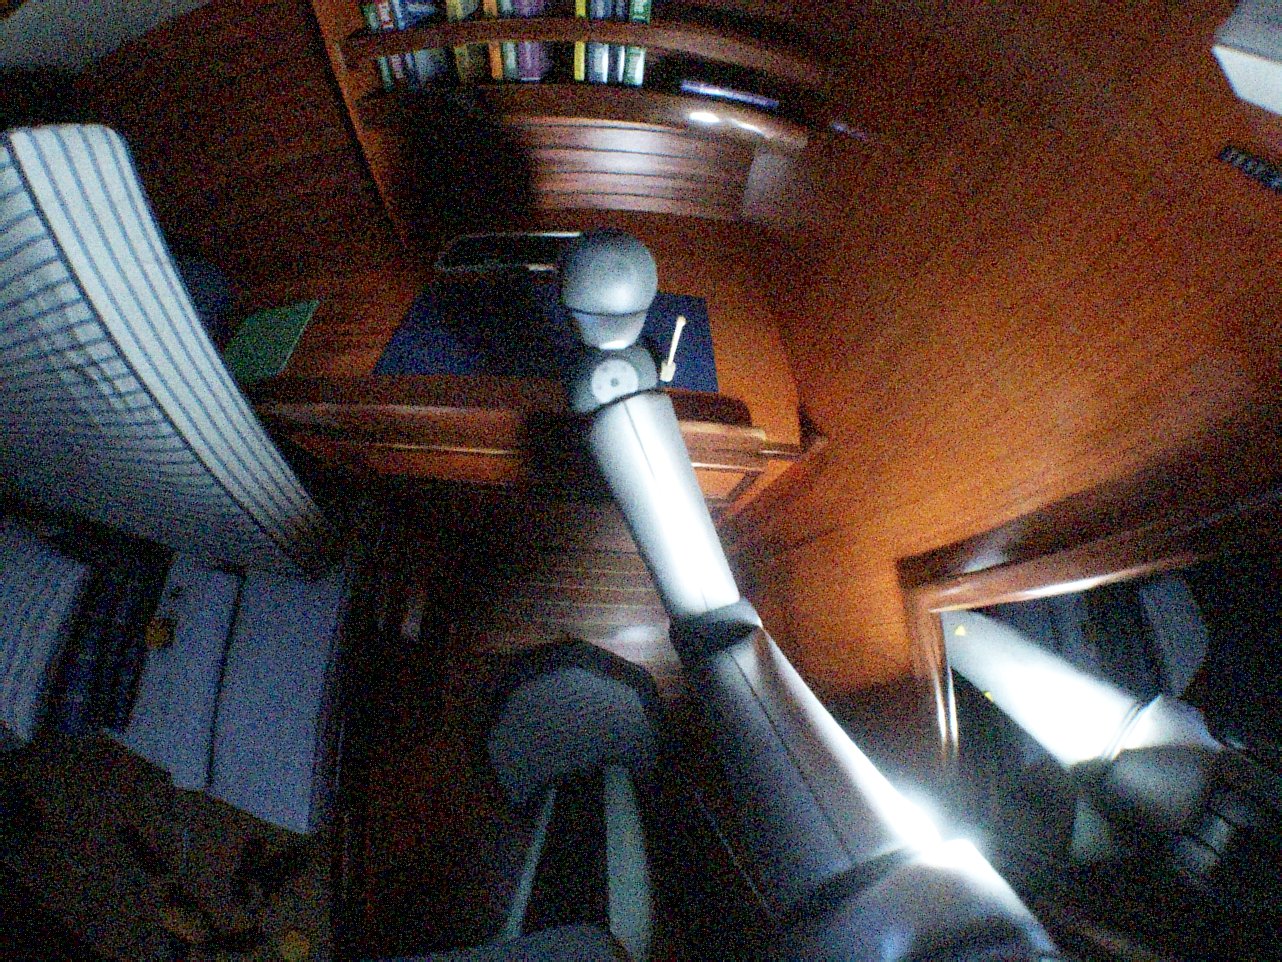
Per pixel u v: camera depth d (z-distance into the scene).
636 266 0.199
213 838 0.303
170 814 0.287
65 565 0.242
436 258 0.579
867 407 0.342
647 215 0.736
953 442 0.229
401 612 0.674
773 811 0.129
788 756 0.151
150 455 0.236
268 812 0.314
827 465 0.417
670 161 0.647
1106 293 0.104
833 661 0.353
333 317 0.482
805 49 0.360
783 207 0.521
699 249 0.675
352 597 0.557
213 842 0.298
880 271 0.306
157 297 0.180
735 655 0.253
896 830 0.094
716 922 0.447
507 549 1.167
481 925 0.576
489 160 0.593
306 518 0.446
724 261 0.663
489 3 0.259
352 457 0.473
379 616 0.611
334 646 0.495
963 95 0.155
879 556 0.309
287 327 0.459
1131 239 0.083
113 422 0.196
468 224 0.654
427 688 0.765
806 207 0.445
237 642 0.436
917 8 0.155
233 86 0.285
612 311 0.214
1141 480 0.094
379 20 0.241
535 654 1.020
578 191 0.694
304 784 0.361
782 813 0.124
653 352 0.500
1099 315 0.110
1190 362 0.068
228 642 0.431
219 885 0.255
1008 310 0.172
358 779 0.453
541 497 0.613
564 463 0.497
